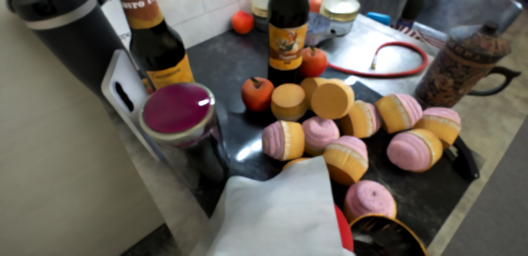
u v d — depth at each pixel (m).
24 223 0.571
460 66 0.350
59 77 0.430
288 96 0.369
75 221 0.681
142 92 0.321
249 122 0.410
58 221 0.639
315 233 0.175
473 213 1.176
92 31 0.314
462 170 0.340
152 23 0.256
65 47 0.307
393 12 0.929
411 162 0.312
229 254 0.180
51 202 0.587
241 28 0.562
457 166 0.349
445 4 0.833
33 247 0.636
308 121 0.346
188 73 0.326
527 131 1.487
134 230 0.918
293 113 0.367
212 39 0.578
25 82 0.401
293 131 0.326
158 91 0.252
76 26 0.296
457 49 0.342
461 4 0.799
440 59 0.374
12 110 0.413
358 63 0.510
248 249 0.177
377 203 0.262
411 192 0.326
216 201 0.324
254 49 0.547
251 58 0.525
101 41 0.329
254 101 0.385
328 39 0.480
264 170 0.352
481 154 0.363
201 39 0.568
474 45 0.328
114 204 0.748
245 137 0.390
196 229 0.302
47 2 0.270
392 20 0.954
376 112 0.352
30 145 0.470
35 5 0.272
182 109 0.232
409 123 0.330
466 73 0.352
